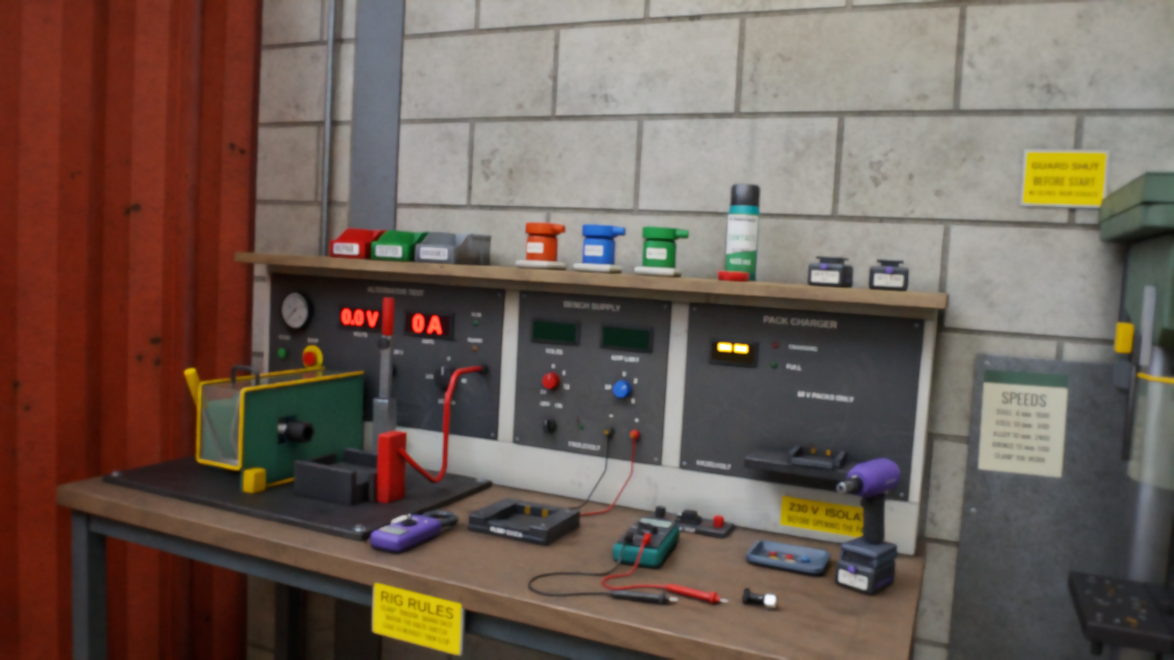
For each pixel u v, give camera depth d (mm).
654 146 1982
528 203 2119
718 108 1918
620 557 1484
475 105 2167
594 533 1697
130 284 2199
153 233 2222
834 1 1807
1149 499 1440
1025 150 1672
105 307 2139
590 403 1908
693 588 1431
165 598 2331
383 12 2267
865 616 1347
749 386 1763
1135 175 1601
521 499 1909
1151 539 1440
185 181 2288
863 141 1797
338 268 2063
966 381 1739
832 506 1710
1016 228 1690
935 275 1753
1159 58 1575
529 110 2107
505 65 2127
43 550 2008
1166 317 1217
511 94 2124
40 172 1937
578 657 1342
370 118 2299
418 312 2073
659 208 1984
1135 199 1260
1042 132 1662
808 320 1709
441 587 1409
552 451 1955
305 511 1684
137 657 2288
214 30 2374
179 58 2234
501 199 2148
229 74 2429
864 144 1797
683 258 1967
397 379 2113
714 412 1796
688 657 1242
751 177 1895
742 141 1900
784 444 1740
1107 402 1633
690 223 1957
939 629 1780
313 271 2207
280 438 1955
